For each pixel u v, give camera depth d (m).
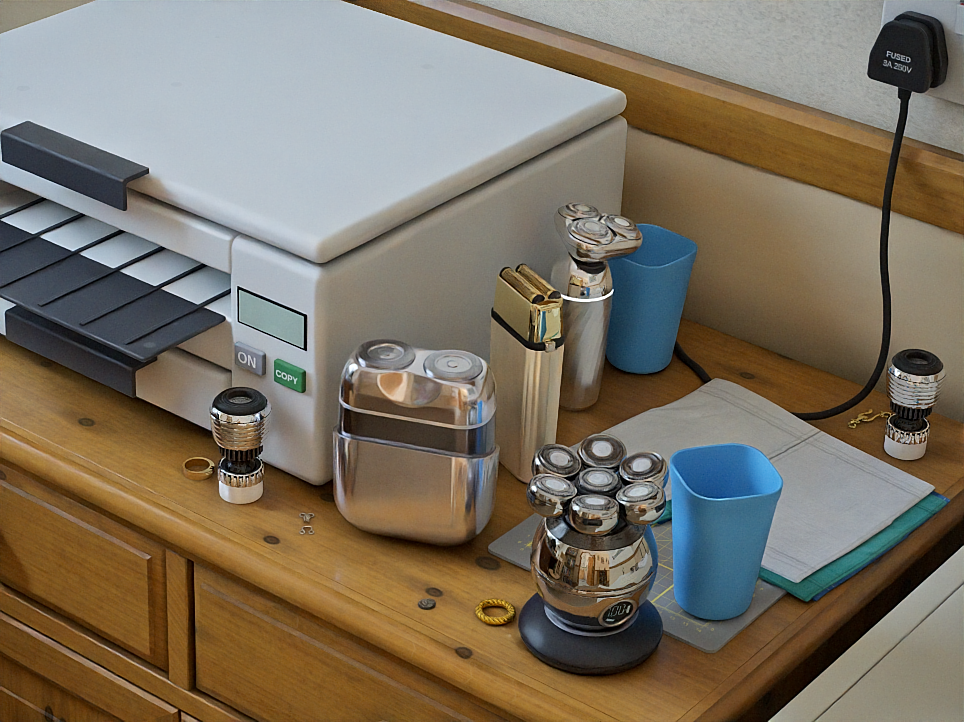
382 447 1.527
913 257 1.747
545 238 1.748
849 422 1.739
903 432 1.688
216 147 1.653
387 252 1.589
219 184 1.599
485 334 1.724
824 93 1.745
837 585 1.552
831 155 1.745
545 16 1.880
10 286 1.643
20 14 2.275
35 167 1.637
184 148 1.649
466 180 1.638
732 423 1.721
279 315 1.575
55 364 1.768
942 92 1.673
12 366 1.763
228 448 1.585
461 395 1.501
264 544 1.568
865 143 1.718
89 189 1.610
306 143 1.665
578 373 1.718
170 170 1.616
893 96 1.709
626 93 1.844
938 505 1.638
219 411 1.576
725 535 1.465
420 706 1.529
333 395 1.593
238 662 1.632
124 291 1.644
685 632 1.496
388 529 1.561
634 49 1.838
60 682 1.778
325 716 1.594
